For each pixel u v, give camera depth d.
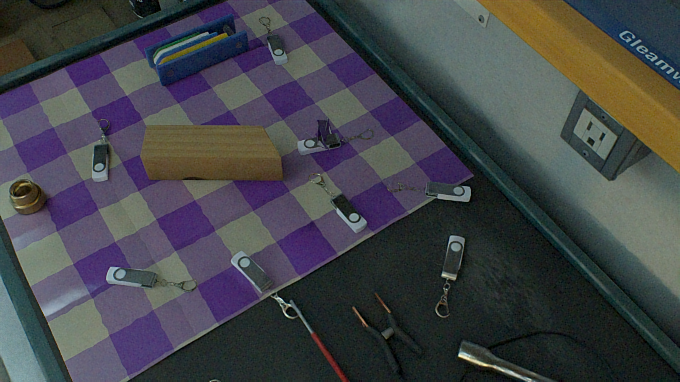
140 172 0.654
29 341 0.564
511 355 0.553
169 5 1.166
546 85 0.600
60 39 1.153
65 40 1.152
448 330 0.565
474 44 0.662
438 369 0.547
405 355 0.553
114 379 0.540
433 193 0.635
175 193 0.640
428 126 0.687
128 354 0.552
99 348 0.555
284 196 0.638
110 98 0.708
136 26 0.759
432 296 0.583
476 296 0.583
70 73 0.727
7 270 0.599
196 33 0.724
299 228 0.618
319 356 0.552
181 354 0.553
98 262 0.599
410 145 0.673
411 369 0.546
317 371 0.545
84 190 0.641
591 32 0.250
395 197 0.639
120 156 0.665
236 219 0.624
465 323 0.569
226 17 0.738
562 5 0.259
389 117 0.694
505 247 0.610
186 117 0.694
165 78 0.710
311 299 0.581
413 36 0.752
